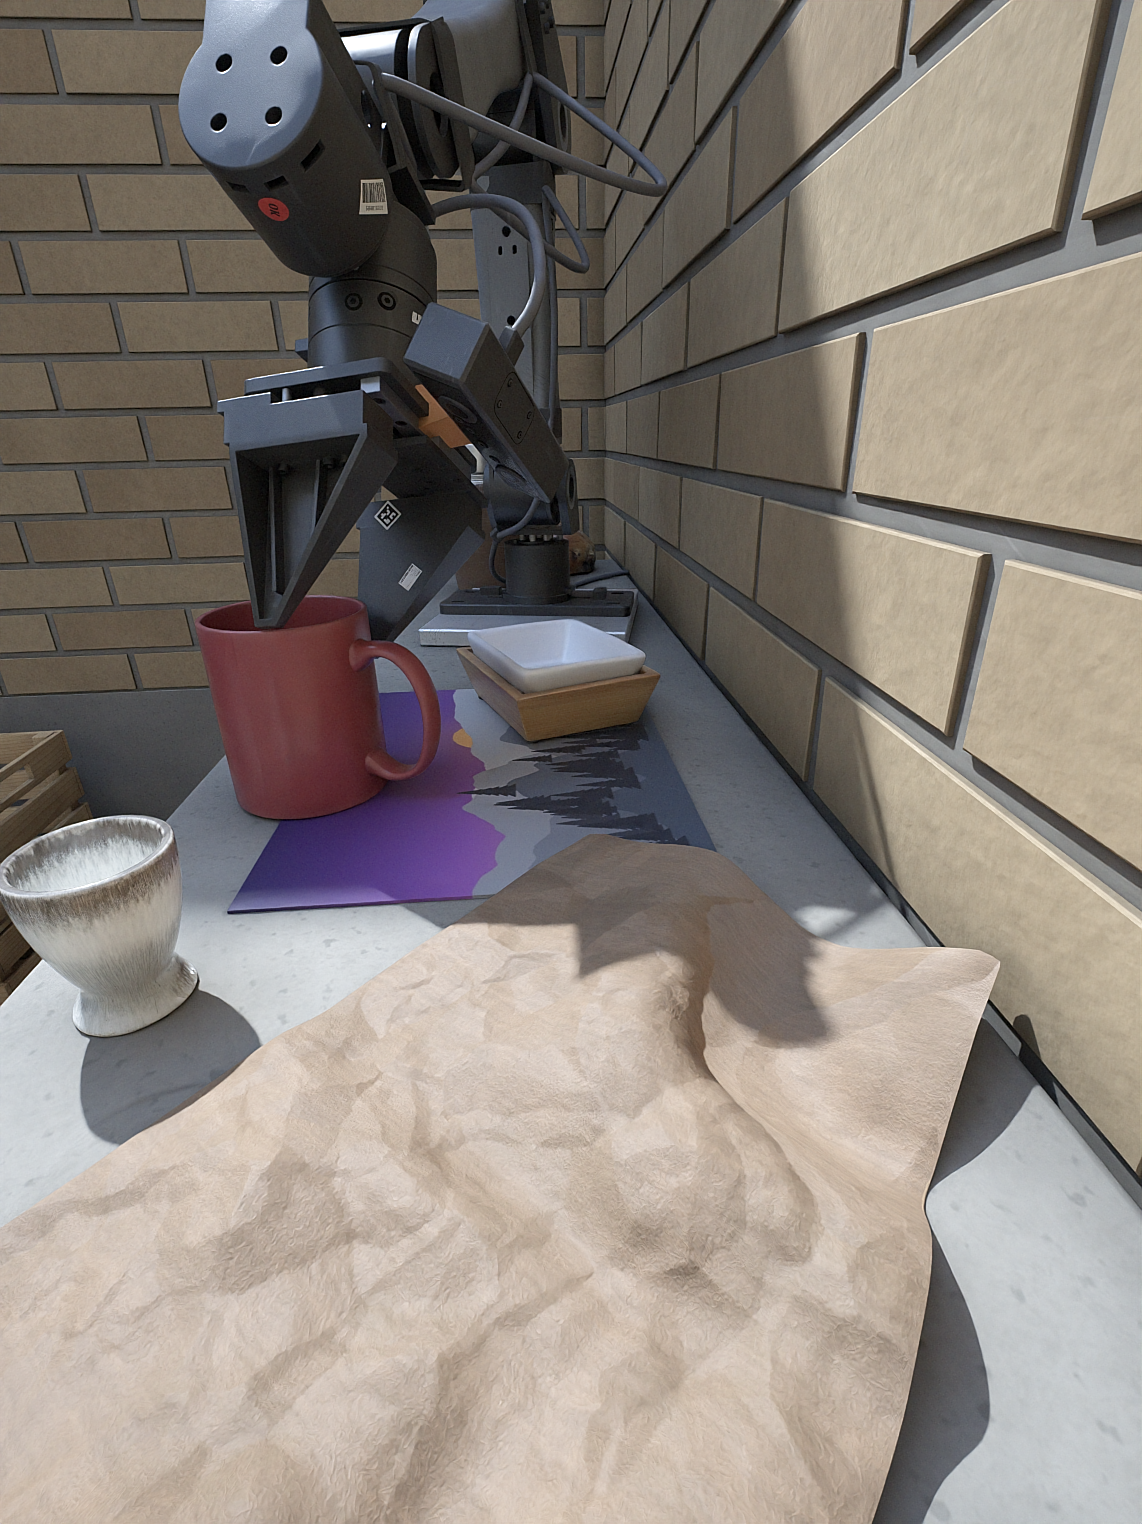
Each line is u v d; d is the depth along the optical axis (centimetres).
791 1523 11.9
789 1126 19.2
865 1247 14.9
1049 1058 21.2
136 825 24.6
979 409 23.0
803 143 35.2
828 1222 15.3
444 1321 15.3
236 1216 17.2
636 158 43.7
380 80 30.2
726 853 32.8
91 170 97.9
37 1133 20.2
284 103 25.9
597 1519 12.0
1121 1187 18.2
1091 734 18.9
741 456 47.1
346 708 35.2
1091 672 18.8
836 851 32.7
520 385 31.4
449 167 37.4
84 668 125.1
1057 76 19.0
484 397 29.4
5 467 111.8
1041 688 20.7
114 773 133.5
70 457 111.7
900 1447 13.6
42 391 107.8
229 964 26.5
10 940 105.1
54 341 105.3
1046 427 20.1
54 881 23.8
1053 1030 21.0
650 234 72.1
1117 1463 13.3
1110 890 18.9
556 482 39.0
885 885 31.1
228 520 117.2
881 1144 19.1
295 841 34.2
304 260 30.6
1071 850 20.3
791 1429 13.2
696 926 24.6
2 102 94.3
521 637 51.8
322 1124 19.4
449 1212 17.2
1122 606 17.7
